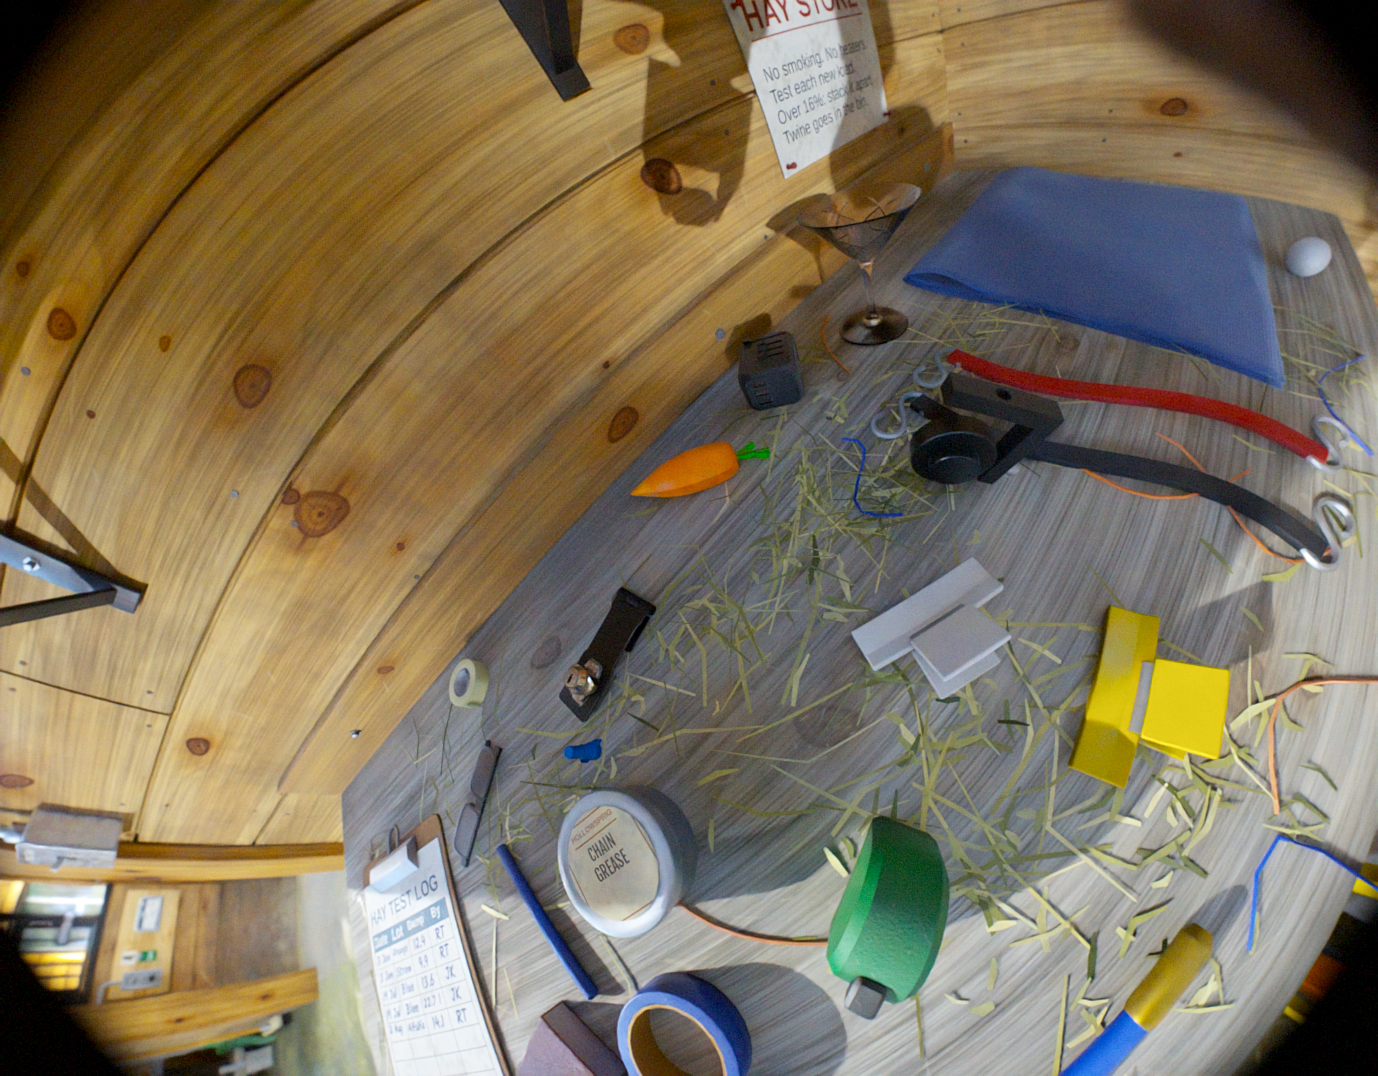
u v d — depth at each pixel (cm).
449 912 20.2
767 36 22.7
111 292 8.3
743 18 20.7
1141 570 13.8
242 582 21.2
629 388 36.1
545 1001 14.2
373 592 30.7
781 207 36.7
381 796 32.0
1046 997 6.2
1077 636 14.5
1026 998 6.6
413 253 20.3
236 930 79.6
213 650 20.6
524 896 19.0
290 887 125.5
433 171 17.9
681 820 18.8
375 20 9.9
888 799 15.4
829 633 22.3
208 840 23.7
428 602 33.2
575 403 35.6
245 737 25.1
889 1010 8.9
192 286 11.6
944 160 45.6
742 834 17.6
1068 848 9.7
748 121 28.2
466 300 24.5
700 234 33.3
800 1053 8.8
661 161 26.7
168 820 19.0
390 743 36.3
